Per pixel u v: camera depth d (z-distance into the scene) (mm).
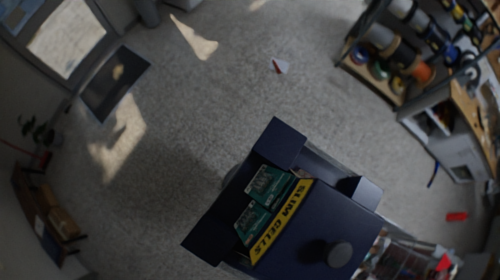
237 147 1618
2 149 900
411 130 1604
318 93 1798
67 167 1478
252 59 1901
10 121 972
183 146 1609
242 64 1879
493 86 619
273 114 1719
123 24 1904
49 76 1356
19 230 655
